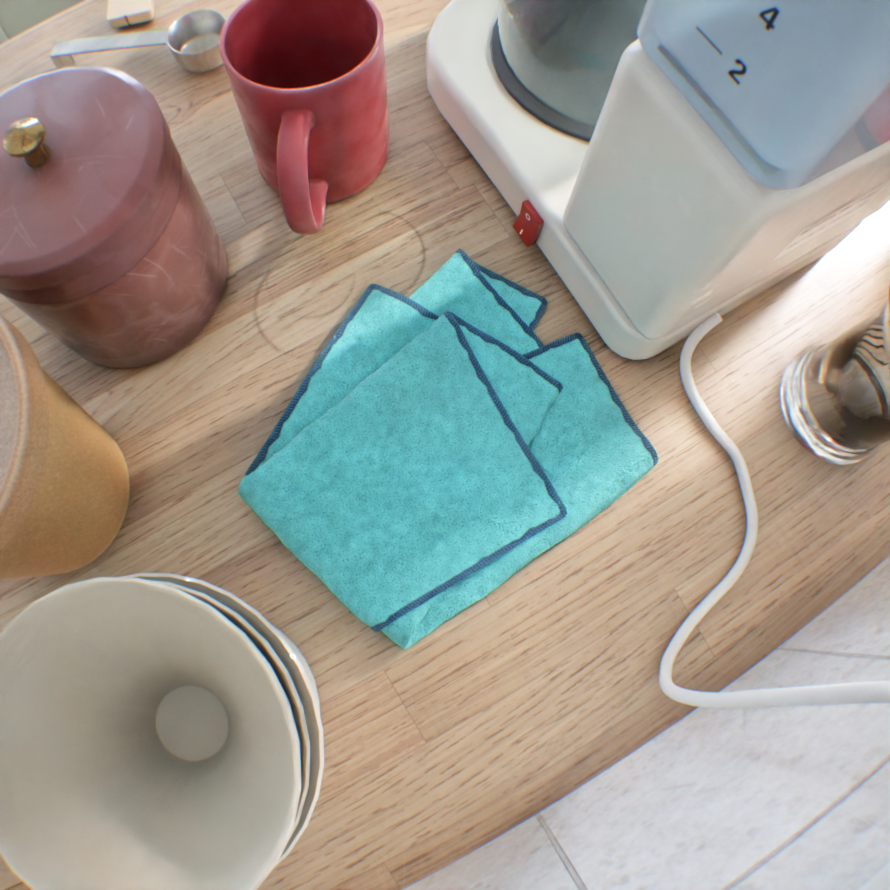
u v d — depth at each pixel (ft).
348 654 1.065
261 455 1.102
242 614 0.805
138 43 1.289
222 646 0.765
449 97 1.220
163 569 1.091
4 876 3.404
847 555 1.121
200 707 0.904
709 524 1.132
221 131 1.314
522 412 1.144
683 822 0.720
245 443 1.149
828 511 1.141
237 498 1.125
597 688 1.059
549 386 1.160
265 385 1.176
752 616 1.092
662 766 0.910
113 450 1.069
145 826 0.755
